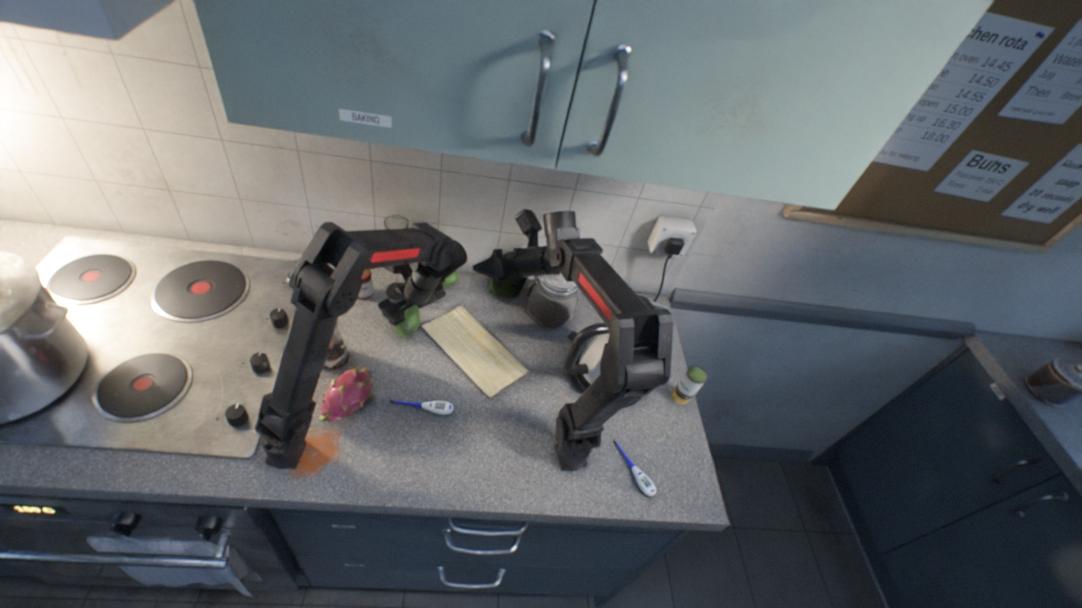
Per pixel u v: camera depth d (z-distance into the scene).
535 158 0.713
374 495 0.905
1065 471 1.254
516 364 1.135
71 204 1.157
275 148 1.056
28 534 0.984
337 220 1.196
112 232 1.215
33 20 0.451
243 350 1.052
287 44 0.598
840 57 0.614
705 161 0.719
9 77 0.944
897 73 0.629
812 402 1.833
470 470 0.966
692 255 1.298
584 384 1.126
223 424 0.940
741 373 1.693
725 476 2.068
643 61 0.616
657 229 1.193
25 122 1.009
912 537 1.680
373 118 0.667
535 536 1.141
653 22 0.584
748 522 1.951
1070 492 1.272
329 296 0.734
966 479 1.527
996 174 1.112
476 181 1.119
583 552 1.230
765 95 0.648
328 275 0.749
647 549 1.216
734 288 1.390
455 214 1.186
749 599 1.761
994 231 1.234
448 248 0.959
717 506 1.001
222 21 0.579
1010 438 1.420
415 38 0.594
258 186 1.125
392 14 0.575
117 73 0.940
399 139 0.690
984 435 1.490
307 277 0.746
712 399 1.813
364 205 1.165
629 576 1.398
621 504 0.971
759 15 0.579
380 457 0.954
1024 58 0.929
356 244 0.739
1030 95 0.981
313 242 0.754
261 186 1.125
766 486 2.069
